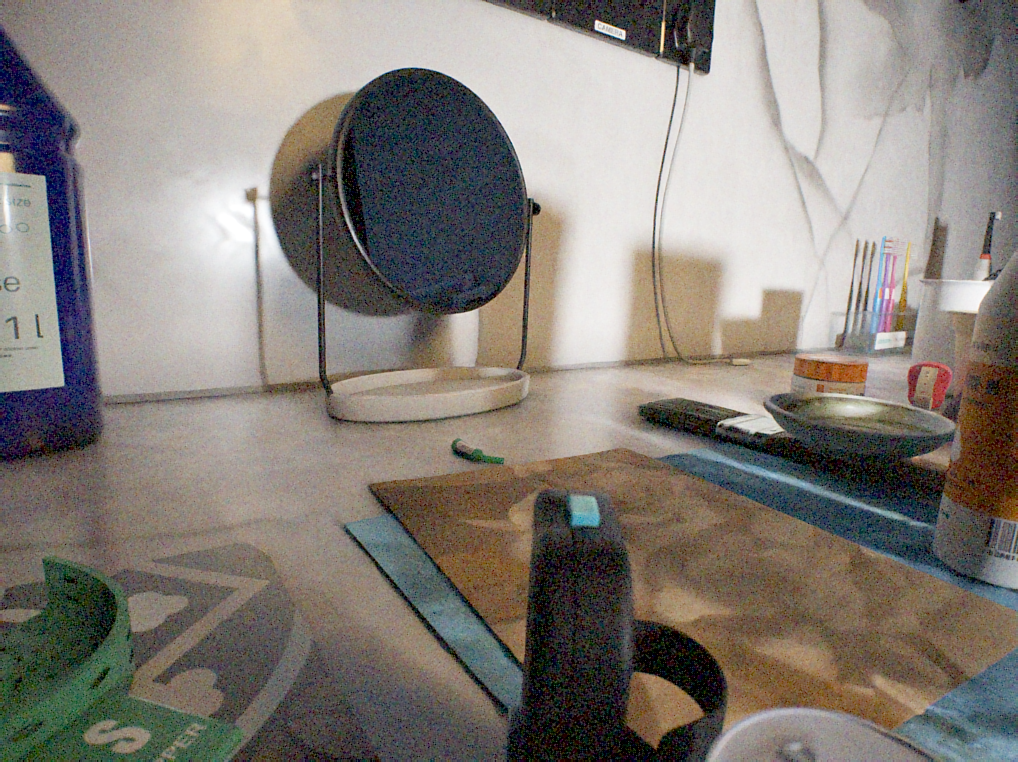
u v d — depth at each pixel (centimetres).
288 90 42.9
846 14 79.6
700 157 68.4
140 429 34.4
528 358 59.8
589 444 35.2
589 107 58.2
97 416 31.3
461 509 24.1
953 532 20.3
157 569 18.2
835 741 6.2
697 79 65.8
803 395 36.2
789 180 78.9
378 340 50.5
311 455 31.1
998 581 19.2
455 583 18.4
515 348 58.7
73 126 28.4
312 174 34.3
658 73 62.4
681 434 38.3
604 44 57.8
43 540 20.4
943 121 101.6
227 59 40.3
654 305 68.6
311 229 45.7
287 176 44.0
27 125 26.3
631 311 66.7
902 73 90.8
